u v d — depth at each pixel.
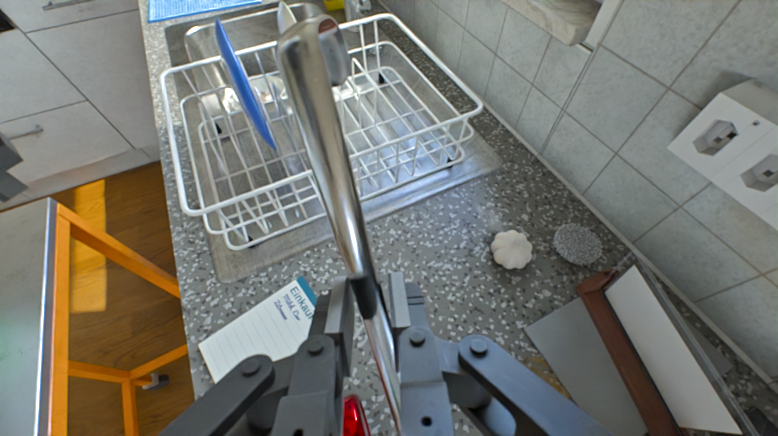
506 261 0.431
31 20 1.145
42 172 1.539
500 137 0.594
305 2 0.887
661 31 0.334
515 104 0.569
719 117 0.283
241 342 0.394
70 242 1.534
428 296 0.432
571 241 0.464
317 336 0.105
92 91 1.385
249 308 0.425
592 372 0.376
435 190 0.524
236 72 0.399
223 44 0.399
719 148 0.306
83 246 1.521
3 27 1.113
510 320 0.413
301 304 0.419
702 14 0.301
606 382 0.370
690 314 0.415
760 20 0.270
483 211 0.505
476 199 0.518
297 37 0.109
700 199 0.363
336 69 0.131
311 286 0.441
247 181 0.549
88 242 0.585
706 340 0.394
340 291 0.129
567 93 0.465
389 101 0.661
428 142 0.563
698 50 0.314
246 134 0.612
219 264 0.456
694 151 0.310
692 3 0.304
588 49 0.413
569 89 0.459
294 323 0.406
